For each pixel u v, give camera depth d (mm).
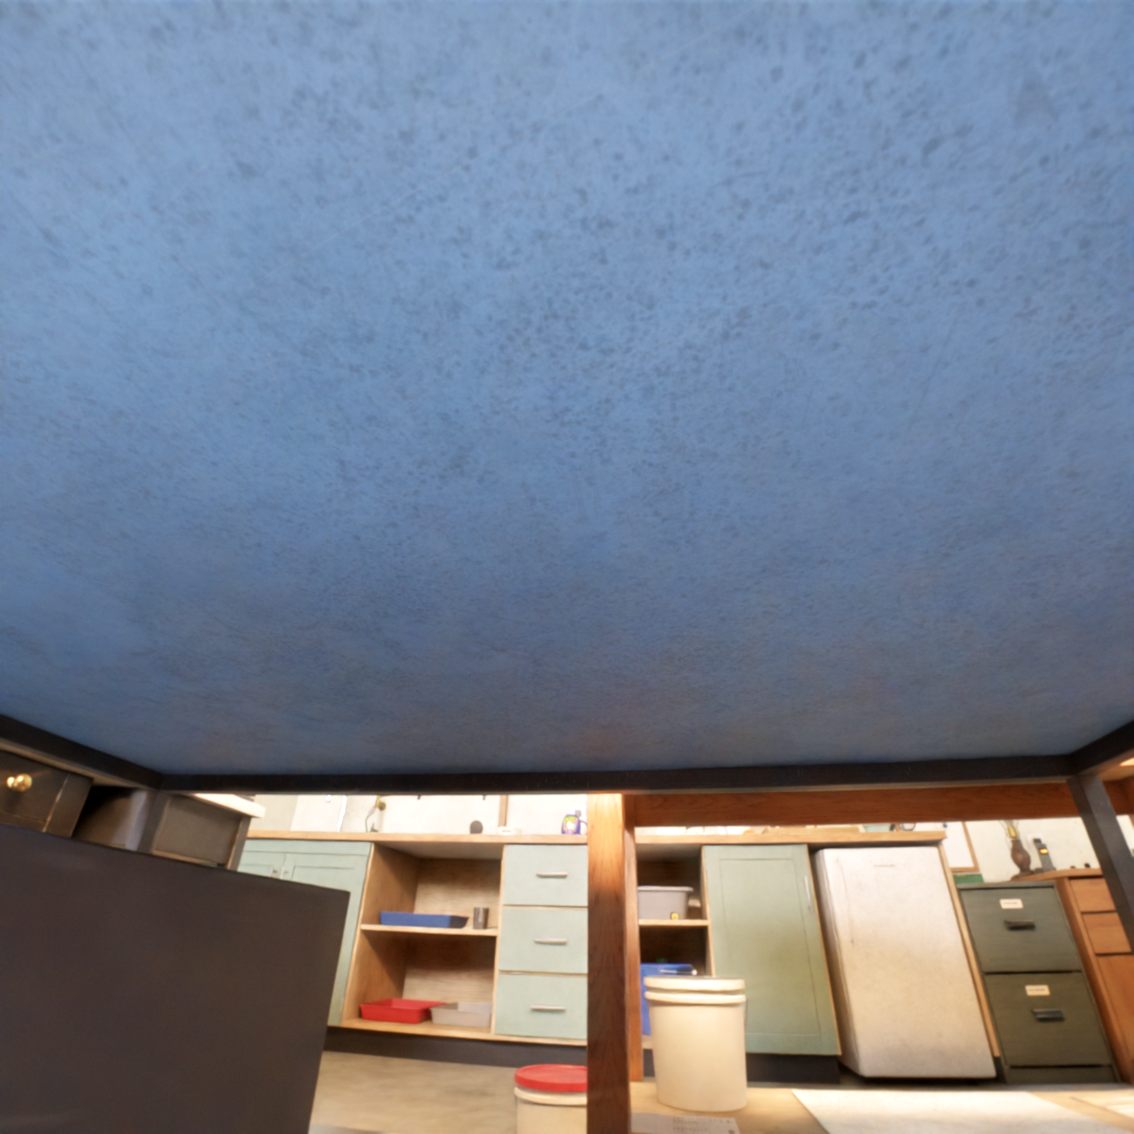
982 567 430
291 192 224
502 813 3332
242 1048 302
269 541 429
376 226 235
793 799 1497
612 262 246
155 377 303
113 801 1260
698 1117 955
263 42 184
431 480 367
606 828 1060
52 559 459
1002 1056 2017
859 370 287
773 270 246
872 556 422
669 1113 977
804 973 2222
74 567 469
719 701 677
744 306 261
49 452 353
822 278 248
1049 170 207
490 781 984
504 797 3380
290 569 461
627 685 643
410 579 468
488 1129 1500
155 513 404
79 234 238
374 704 721
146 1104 242
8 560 463
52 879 216
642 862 3121
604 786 944
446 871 3263
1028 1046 2016
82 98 196
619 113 200
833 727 747
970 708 680
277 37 183
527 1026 2273
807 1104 1017
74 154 212
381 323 274
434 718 758
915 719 716
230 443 344
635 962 1327
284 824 3503
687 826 1510
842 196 220
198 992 278
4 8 174
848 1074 2222
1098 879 2231
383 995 2755
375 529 413
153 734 878
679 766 924
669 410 314
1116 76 181
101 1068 224
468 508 390
